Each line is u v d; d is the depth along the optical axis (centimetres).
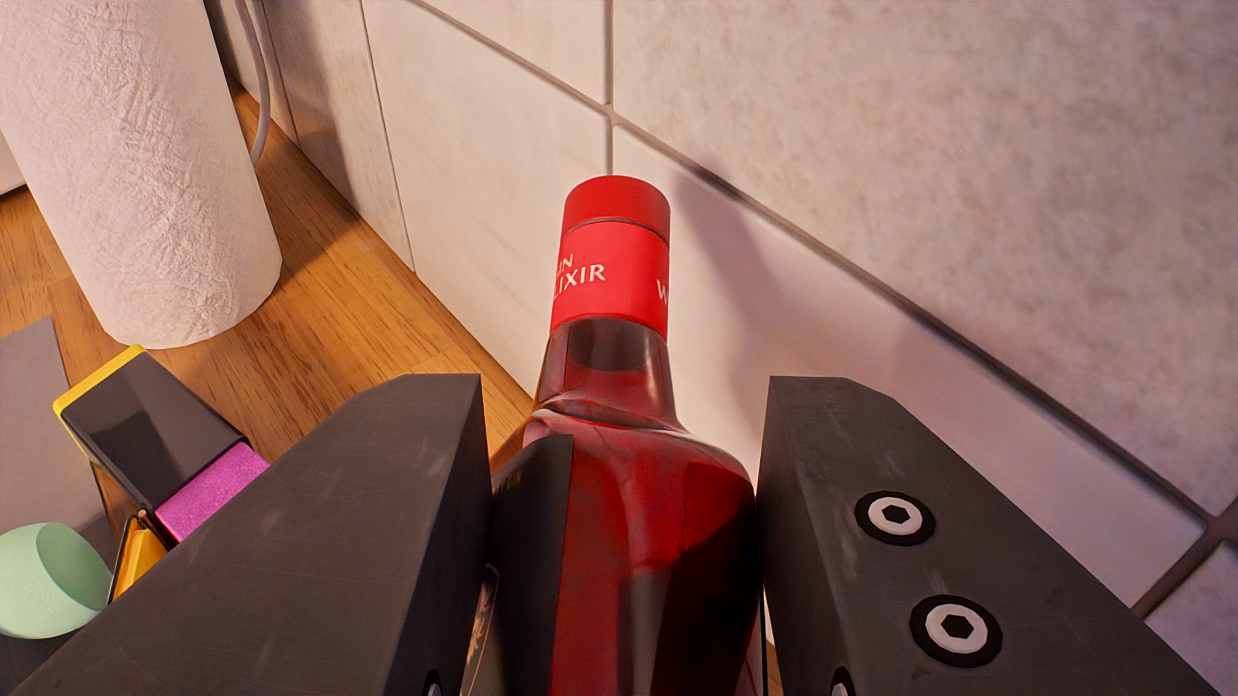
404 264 38.8
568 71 19.1
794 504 8.4
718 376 20.0
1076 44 9.2
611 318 12.3
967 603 6.5
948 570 6.9
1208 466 10.1
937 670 5.9
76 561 23.9
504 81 22.0
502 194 25.6
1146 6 8.2
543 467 9.5
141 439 26.5
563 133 20.8
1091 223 10.2
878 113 12.4
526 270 26.8
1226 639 10.8
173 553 7.0
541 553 8.9
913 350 14.2
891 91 12.0
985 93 10.7
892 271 13.8
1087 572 6.8
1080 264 10.6
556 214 23.2
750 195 16.0
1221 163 8.3
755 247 16.6
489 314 31.7
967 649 6.0
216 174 31.6
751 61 14.2
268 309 36.5
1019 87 10.2
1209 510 10.3
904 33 11.3
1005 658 6.0
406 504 7.8
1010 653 6.0
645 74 16.8
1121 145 9.4
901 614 6.5
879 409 9.3
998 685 5.7
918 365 14.3
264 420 31.6
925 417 14.7
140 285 31.7
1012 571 6.9
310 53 36.0
